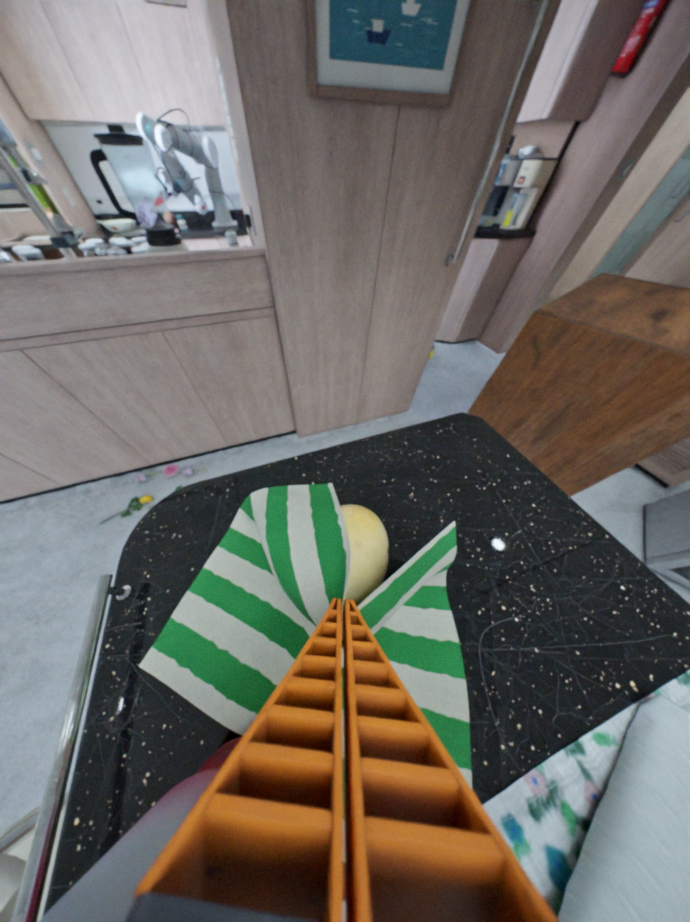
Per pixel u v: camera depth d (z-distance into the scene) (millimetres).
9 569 1111
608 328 776
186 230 1815
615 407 824
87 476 1348
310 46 543
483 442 280
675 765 121
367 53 579
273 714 56
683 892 98
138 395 1089
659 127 1315
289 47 543
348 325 1117
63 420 1064
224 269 844
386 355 1332
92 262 721
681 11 1107
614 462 902
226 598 177
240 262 844
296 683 64
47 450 1148
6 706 828
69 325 822
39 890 95
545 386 951
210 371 1114
